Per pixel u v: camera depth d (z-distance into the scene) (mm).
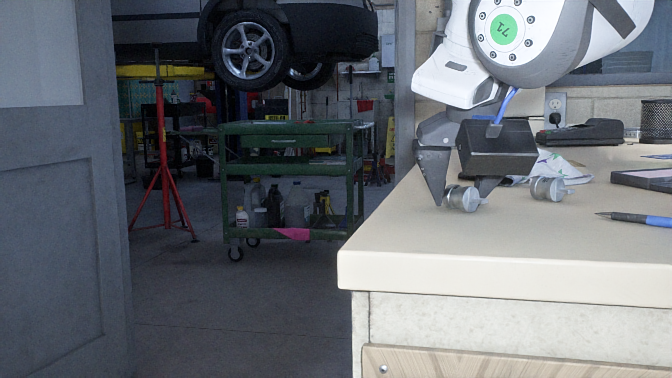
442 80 595
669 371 519
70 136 1991
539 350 552
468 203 709
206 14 4998
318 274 3661
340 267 560
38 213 1899
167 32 5110
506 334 556
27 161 1835
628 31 525
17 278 1835
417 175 1018
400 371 571
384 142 10170
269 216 4053
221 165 3819
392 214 711
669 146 1389
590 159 1185
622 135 1412
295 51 4964
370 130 10193
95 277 2142
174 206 5892
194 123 10543
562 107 1791
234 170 3814
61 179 1980
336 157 4040
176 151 7744
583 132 1413
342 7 4960
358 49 5315
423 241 585
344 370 2418
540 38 469
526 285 525
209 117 10783
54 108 1925
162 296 3327
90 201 2105
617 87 1795
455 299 561
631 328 531
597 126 1411
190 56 5162
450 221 669
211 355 2578
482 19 493
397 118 1949
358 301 603
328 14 4887
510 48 482
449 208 733
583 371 534
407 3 1873
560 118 1775
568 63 479
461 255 536
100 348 2160
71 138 1995
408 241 586
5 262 1794
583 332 541
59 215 1978
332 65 6423
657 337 528
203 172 7779
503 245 566
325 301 3197
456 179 967
